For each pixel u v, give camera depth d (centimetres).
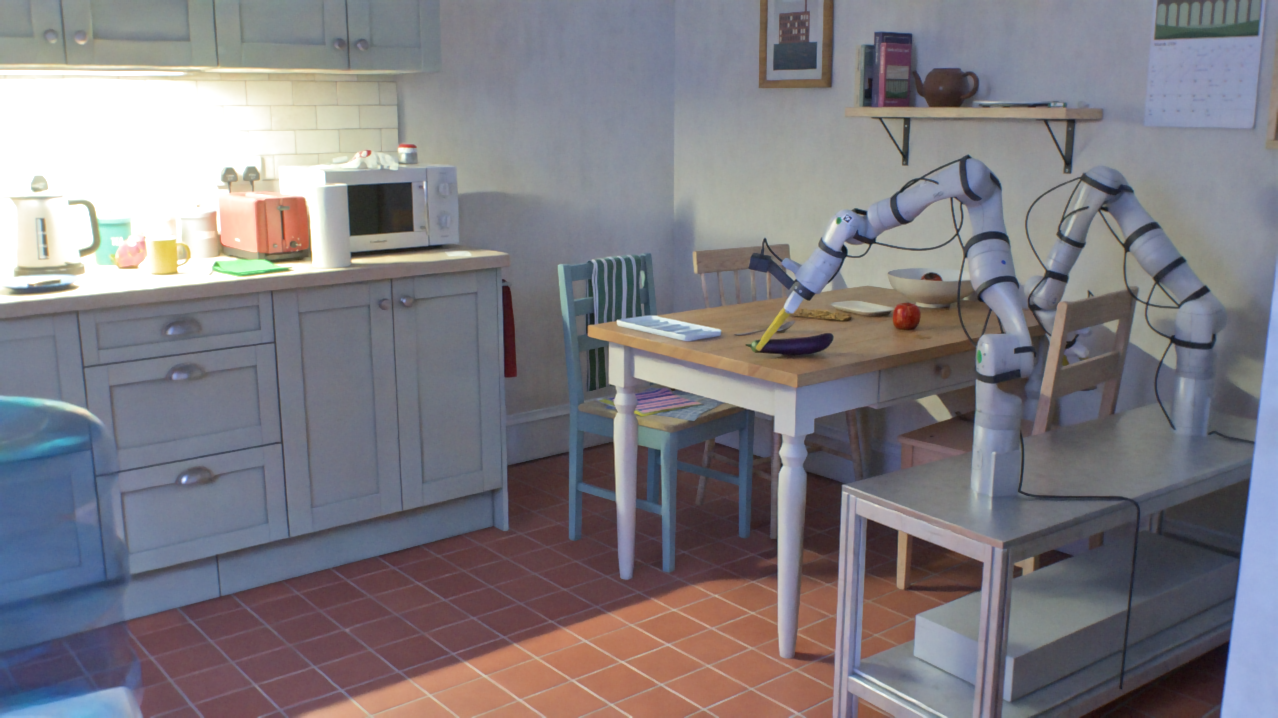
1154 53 315.7
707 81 455.1
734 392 292.9
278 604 322.3
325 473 335.1
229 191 360.3
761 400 285.7
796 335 311.7
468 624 310.1
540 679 280.1
